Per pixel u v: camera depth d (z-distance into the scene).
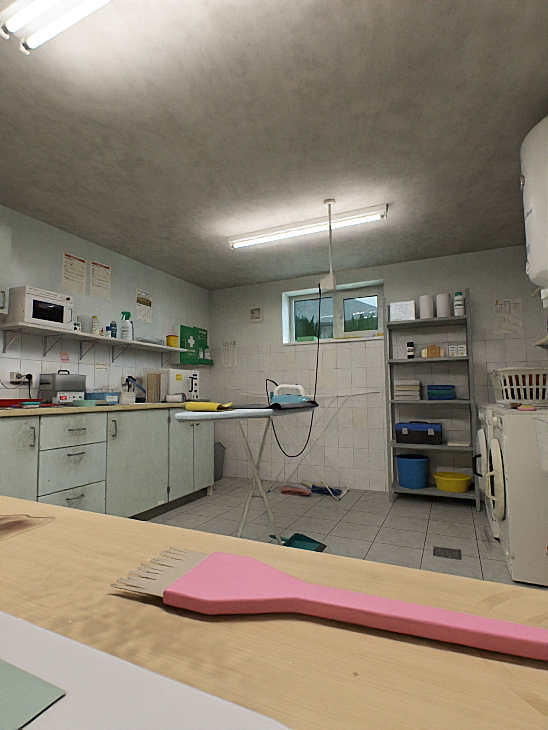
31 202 2.494
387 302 3.767
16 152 1.976
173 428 3.115
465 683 0.092
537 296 2.807
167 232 2.987
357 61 1.454
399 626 0.110
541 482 1.856
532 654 0.098
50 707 0.064
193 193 2.410
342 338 3.988
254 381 4.346
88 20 1.280
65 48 1.383
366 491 3.684
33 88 1.563
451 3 1.235
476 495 3.033
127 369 3.453
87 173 2.176
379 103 1.669
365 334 4.022
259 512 3.068
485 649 0.102
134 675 0.071
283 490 3.615
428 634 0.107
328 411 3.952
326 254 3.499
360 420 3.805
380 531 2.618
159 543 0.181
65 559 0.164
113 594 0.135
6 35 1.240
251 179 2.259
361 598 0.120
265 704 0.086
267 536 2.550
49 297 2.536
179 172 2.179
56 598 0.132
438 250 3.423
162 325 3.900
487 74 1.517
